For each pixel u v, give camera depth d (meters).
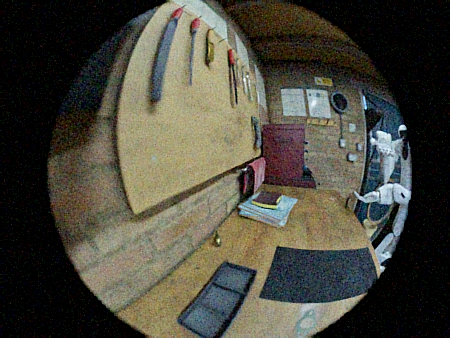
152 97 0.132
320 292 0.113
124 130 0.119
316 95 0.999
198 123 0.264
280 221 0.416
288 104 1.220
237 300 0.155
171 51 0.139
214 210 0.417
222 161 0.378
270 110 1.359
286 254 0.271
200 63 0.224
